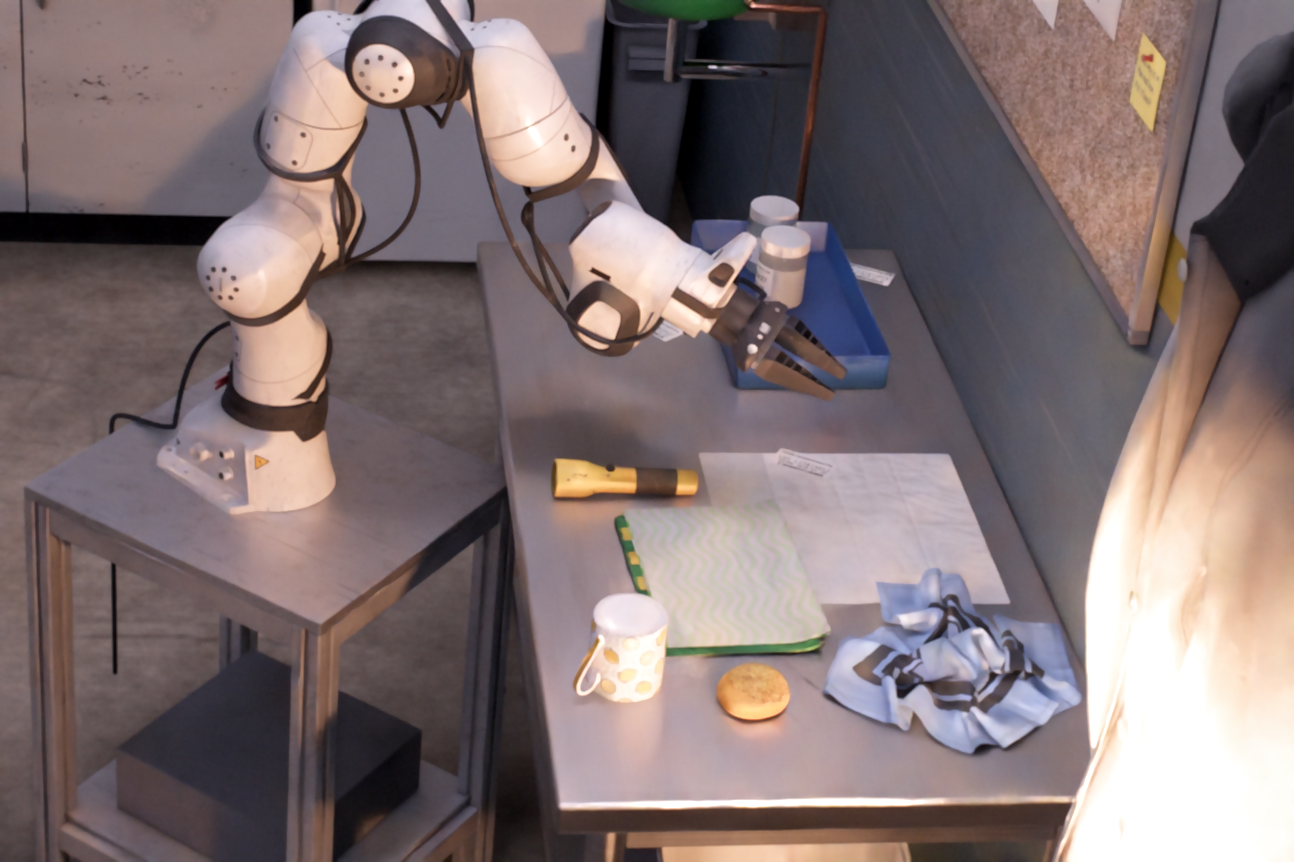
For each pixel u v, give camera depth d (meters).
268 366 2.923
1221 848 2.023
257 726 3.269
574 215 4.897
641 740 2.524
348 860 3.205
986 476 3.036
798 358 3.158
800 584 2.765
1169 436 1.947
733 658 2.661
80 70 4.683
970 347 3.170
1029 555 2.891
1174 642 2.013
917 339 3.328
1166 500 1.982
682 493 2.925
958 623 2.696
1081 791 2.157
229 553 2.916
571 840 3.202
